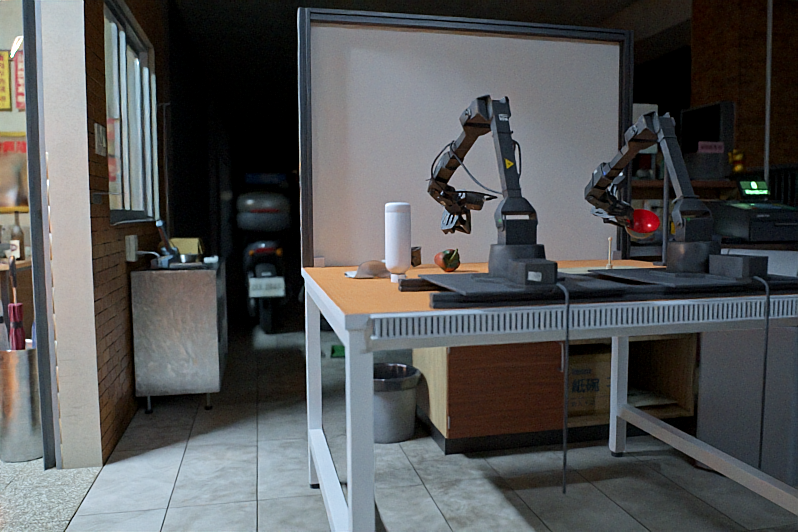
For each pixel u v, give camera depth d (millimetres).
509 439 2713
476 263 2434
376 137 2344
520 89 2456
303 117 2240
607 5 6241
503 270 1452
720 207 3033
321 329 5376
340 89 2301
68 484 2363
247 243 5171
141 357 3153
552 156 2506
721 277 1465
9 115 4139
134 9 3422
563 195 2529
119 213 3188
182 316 3182
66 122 2411
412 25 2304
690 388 2841
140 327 3142
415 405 2882
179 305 3174
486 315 1280
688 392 2855
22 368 2548
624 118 2521
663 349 3032
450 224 1862
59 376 2473
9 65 4116
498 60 2427
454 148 1694
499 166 1514
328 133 2303
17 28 4110
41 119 2391
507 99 1569
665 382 3021
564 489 1290
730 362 2360
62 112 2405
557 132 2503
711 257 1506
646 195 3336
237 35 7254
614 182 2041
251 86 10225
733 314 1411
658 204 3307
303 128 2243
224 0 6038
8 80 4090
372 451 1286
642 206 3336
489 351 2590
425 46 2360
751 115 4867
